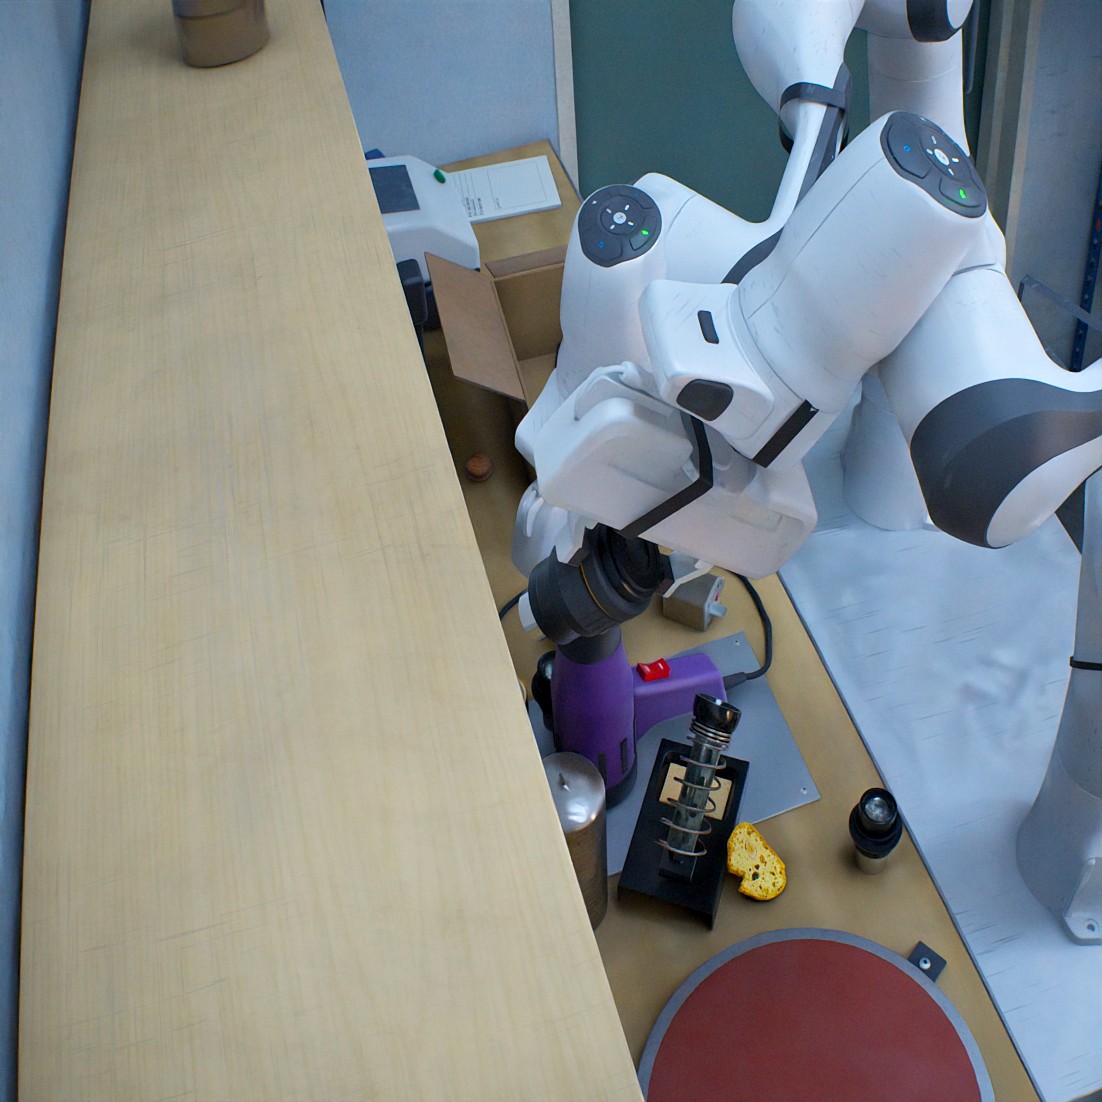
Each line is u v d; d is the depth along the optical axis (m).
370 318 0.963
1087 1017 1.160
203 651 0.739
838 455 1.753
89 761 0.687
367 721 0.694
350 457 0.851
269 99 1.256
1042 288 0.730
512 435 1.572
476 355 1.426
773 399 0.705
